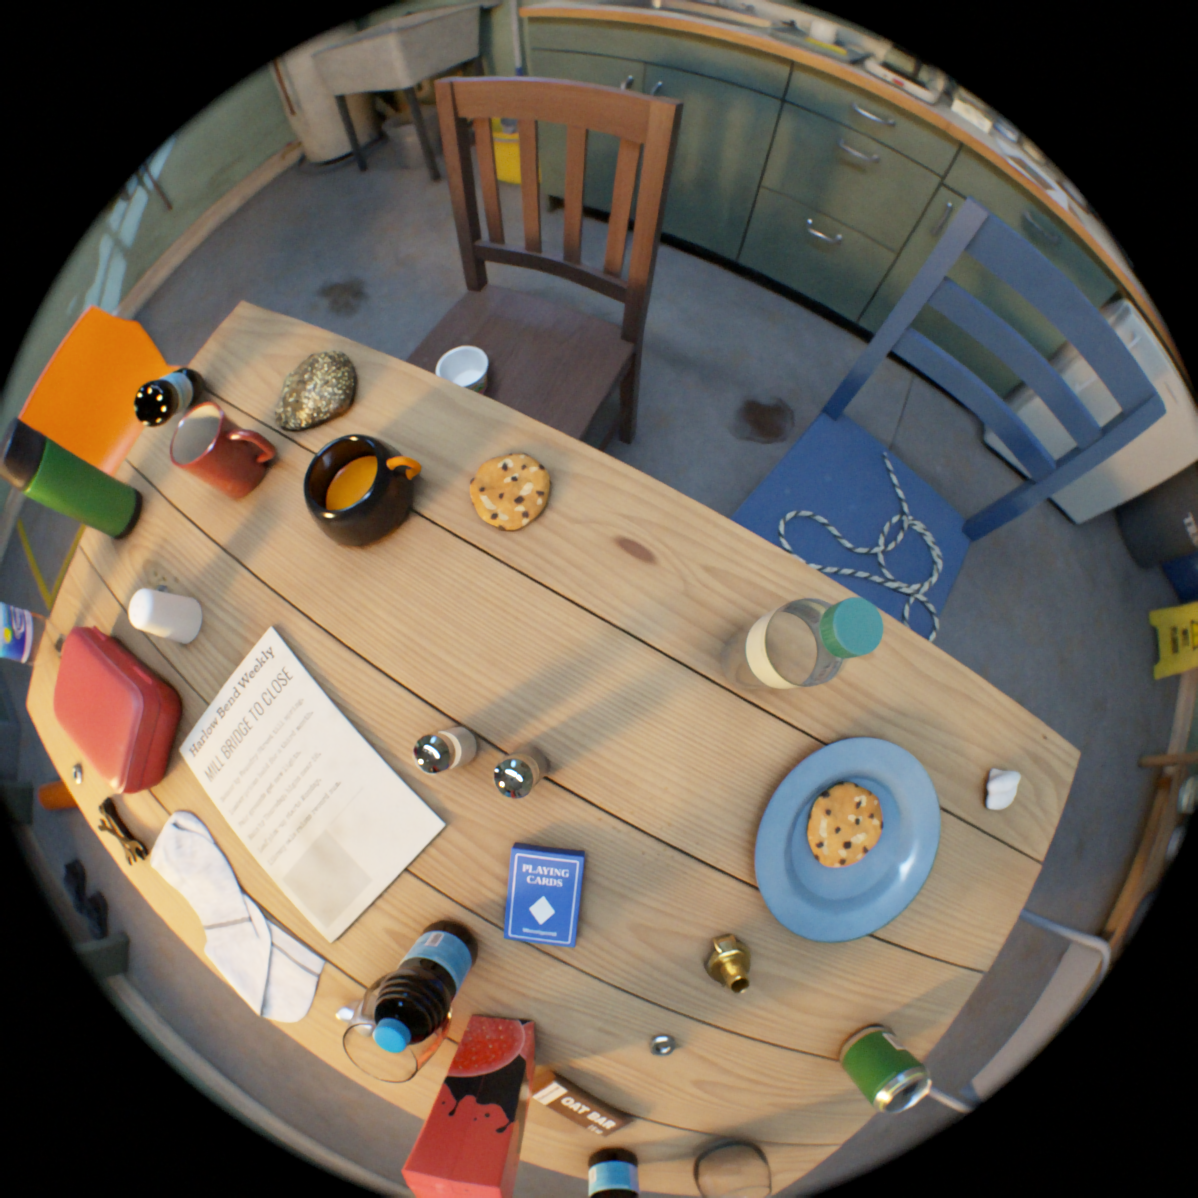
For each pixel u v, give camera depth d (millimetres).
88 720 354
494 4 905
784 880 390
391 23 954
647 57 782
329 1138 810
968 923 385
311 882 394
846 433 829
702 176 1119
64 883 872
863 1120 322
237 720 427
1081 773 1104
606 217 1531
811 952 388
